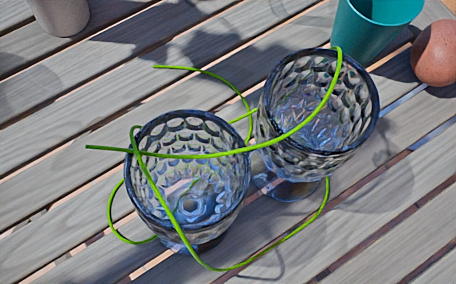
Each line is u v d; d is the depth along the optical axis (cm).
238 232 45.9
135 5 53.7
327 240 46.3
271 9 54.8
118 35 52.3
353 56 50.4
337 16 47.9
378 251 46.3
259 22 54.1
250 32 53.6
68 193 46.5
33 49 50.9
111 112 49.2
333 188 48.1
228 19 53.9
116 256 44.4
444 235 47.3
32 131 47.8
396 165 49.5
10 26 51.9
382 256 46.1
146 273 44.1
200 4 54.4
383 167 126.2
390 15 50.2
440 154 50.2
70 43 52.1
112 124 48.7
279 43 53.4
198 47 52.4
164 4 54.0
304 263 45.4
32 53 50.8
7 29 51.9
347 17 45.4
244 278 44.5
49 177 46.4
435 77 48.9
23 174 46.3
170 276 44.1
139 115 49.3
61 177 46.5
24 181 46.1
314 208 47.3
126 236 45.1
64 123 48.4
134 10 53.9
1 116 48.2
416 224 47.5
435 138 50.9
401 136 50.6
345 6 44.7
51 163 46.9
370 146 49.9
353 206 47.6
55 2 46.2
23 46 51.0
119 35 52.3
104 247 44.6
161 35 52.6
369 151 49.7
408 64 53.7
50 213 45.3
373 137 50.3
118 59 51.3
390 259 46.1
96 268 43.9
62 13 48.0
